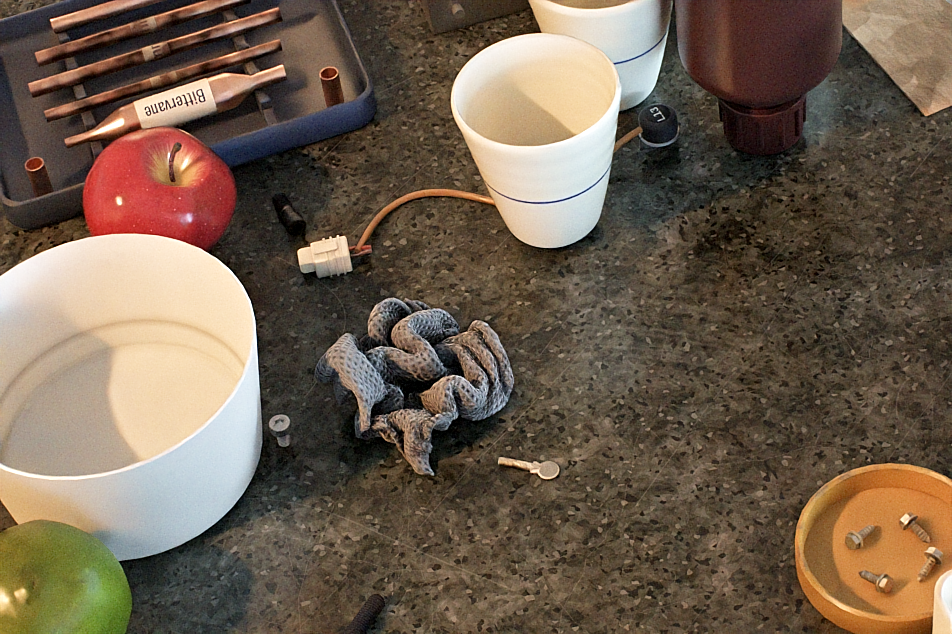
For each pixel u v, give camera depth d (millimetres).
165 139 1160
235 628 1042
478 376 1098
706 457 1074
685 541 1044
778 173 1188
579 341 1130
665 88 1239
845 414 1081
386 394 1096
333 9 1282
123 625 1007
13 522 1097
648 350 1121
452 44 1282
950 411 1075
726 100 1154
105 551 1008
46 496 1027
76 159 1253
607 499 1065
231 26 1283
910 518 1023
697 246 1162
